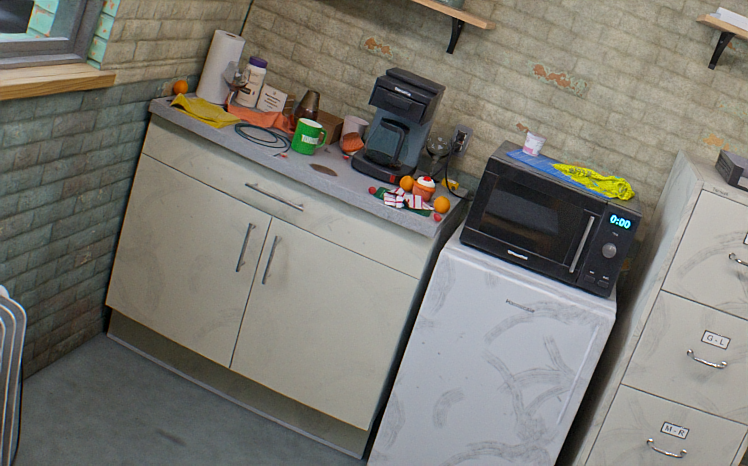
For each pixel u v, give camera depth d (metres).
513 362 2.426
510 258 2.515
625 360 2.423
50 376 2.106
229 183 2.418
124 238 2.411
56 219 2.020
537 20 2.990
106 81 2.043
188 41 2.542
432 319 2.410
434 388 2.421
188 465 2.082
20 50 1.772
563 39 2.994
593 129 3.015
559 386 2.436
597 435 2.441
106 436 2.001
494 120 2.998
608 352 2.746
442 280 2.405
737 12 3.014
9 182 1.740
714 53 3.011
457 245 2.494
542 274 2.554
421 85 2.719
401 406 2.420
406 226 2.417
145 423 2.160
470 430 2.432
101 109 2.120
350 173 2.574
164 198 2.411
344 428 2.537
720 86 3.024
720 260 2.419
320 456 2.455
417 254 2.453
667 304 2.419
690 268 2.416
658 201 3.026
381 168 2.633
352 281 2.449
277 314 2.444
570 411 2.441
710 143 3.036
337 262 2.444
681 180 2.688
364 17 2.960
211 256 2.427
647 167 3.031
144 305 2.425
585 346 2.432
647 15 3.000
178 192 2.412
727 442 2.450
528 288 2.417
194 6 2.493
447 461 2.435
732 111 3.032
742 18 2.783
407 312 2.461
